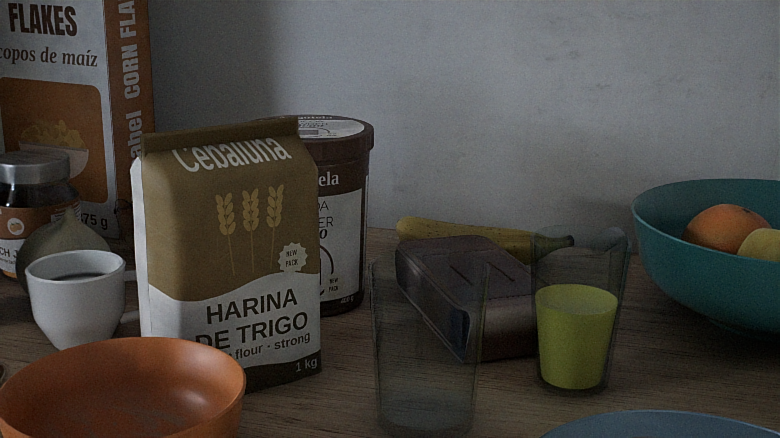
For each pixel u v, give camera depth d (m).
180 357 0.590
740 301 0.682
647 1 0.879
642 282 0.847
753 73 0.871
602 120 0.919
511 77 0.931
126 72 0.918
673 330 0.750
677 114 0.899
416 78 0.957
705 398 0.645
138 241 0.636
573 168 0.939
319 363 0.673
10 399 0.532
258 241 0.619
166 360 0.592
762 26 0.859
